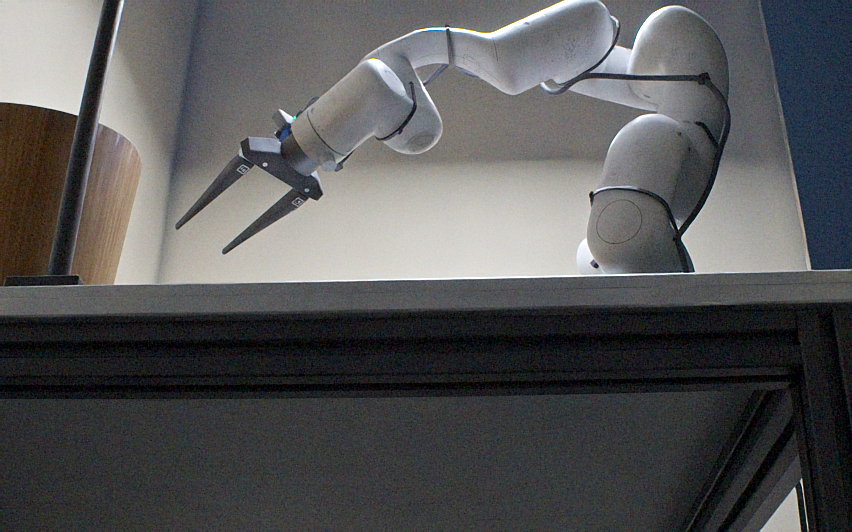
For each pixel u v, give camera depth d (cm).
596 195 127.7
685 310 76.6
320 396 79.3
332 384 78.5
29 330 78.8
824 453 71.2
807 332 75.4
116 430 98.9
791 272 77.0
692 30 135.5
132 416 95.6
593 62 144.0
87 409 94.4
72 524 128.1
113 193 113.2
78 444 102.5
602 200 126.2
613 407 92.7
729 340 76.5
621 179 125.7
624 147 127.6
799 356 74.6
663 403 91.9
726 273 77.3
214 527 127.3
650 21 138.2
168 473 109.6
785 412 82.1
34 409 94.7
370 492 114.1
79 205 86.9
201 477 110.5
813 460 71.9
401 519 123.0
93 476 111.2
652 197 123.3
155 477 110.9
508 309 76.6
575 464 105.8
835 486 70.1
